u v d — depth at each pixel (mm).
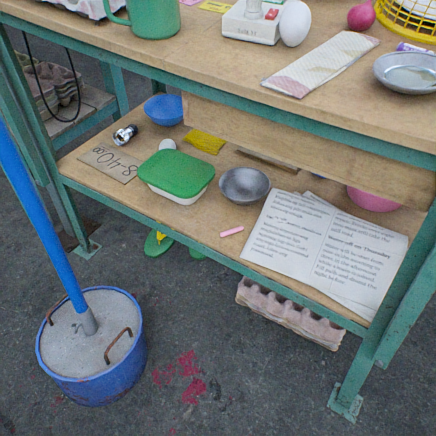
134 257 1277
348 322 766
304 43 624
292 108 525
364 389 1004
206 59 594
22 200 634
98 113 1338
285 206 889
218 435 937
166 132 1157
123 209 982
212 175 939
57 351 910
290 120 556
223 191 925
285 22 581
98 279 1223
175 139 1134
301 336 1093
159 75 640
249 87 542
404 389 1007
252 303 1116
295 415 964
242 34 623
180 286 1201
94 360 894
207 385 1008
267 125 621
